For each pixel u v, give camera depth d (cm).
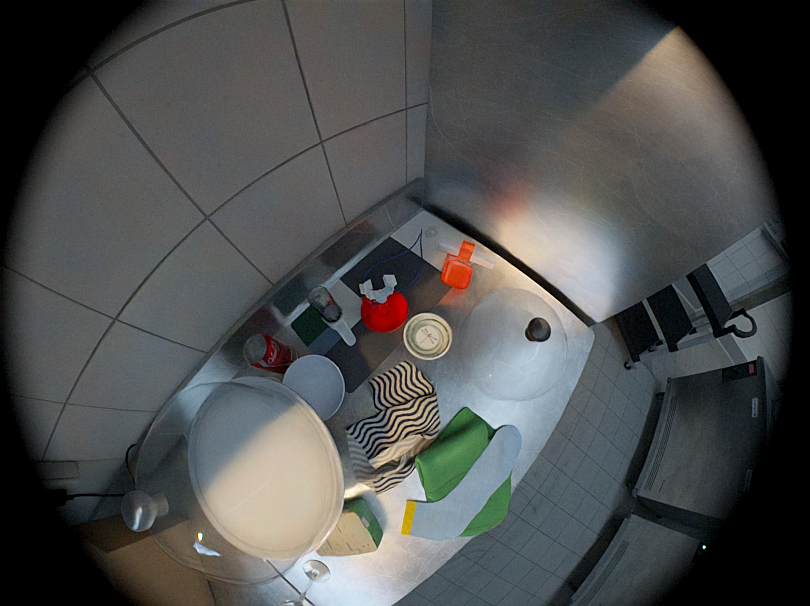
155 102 8.1
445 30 18.6
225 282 28.2
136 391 21.0
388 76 23.6
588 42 9.6
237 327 33.7
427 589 66.4
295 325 43.9
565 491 85.5
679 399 72.2
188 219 18.3
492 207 43.0
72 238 7.5
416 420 33.4
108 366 15.5
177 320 23.8
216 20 6.3
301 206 31.3
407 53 21.7
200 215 19.3
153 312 19.8
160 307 20.5
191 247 20.6
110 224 10.7
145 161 10.7
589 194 25.0
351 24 14.0
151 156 10.9
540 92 19.1
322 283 46.4
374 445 33.5
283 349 34.3
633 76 9.0
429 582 68.7
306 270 39.7
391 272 48.4
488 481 28.9
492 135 30.2
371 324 42.0
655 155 13.3
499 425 34.2
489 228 48.2
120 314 15.5
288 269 38.1
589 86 13.9
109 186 8.9
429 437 32.3
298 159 25.1
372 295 34.7
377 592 20.8
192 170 15.4
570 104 17.5
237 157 18.6
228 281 28.6
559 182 27.8
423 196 56.4
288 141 22.0
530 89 19.7
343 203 38.0
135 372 20.0
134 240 13.8
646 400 100.1
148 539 13.3
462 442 30.1
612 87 11.9
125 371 18.3
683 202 13.3
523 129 25.6
